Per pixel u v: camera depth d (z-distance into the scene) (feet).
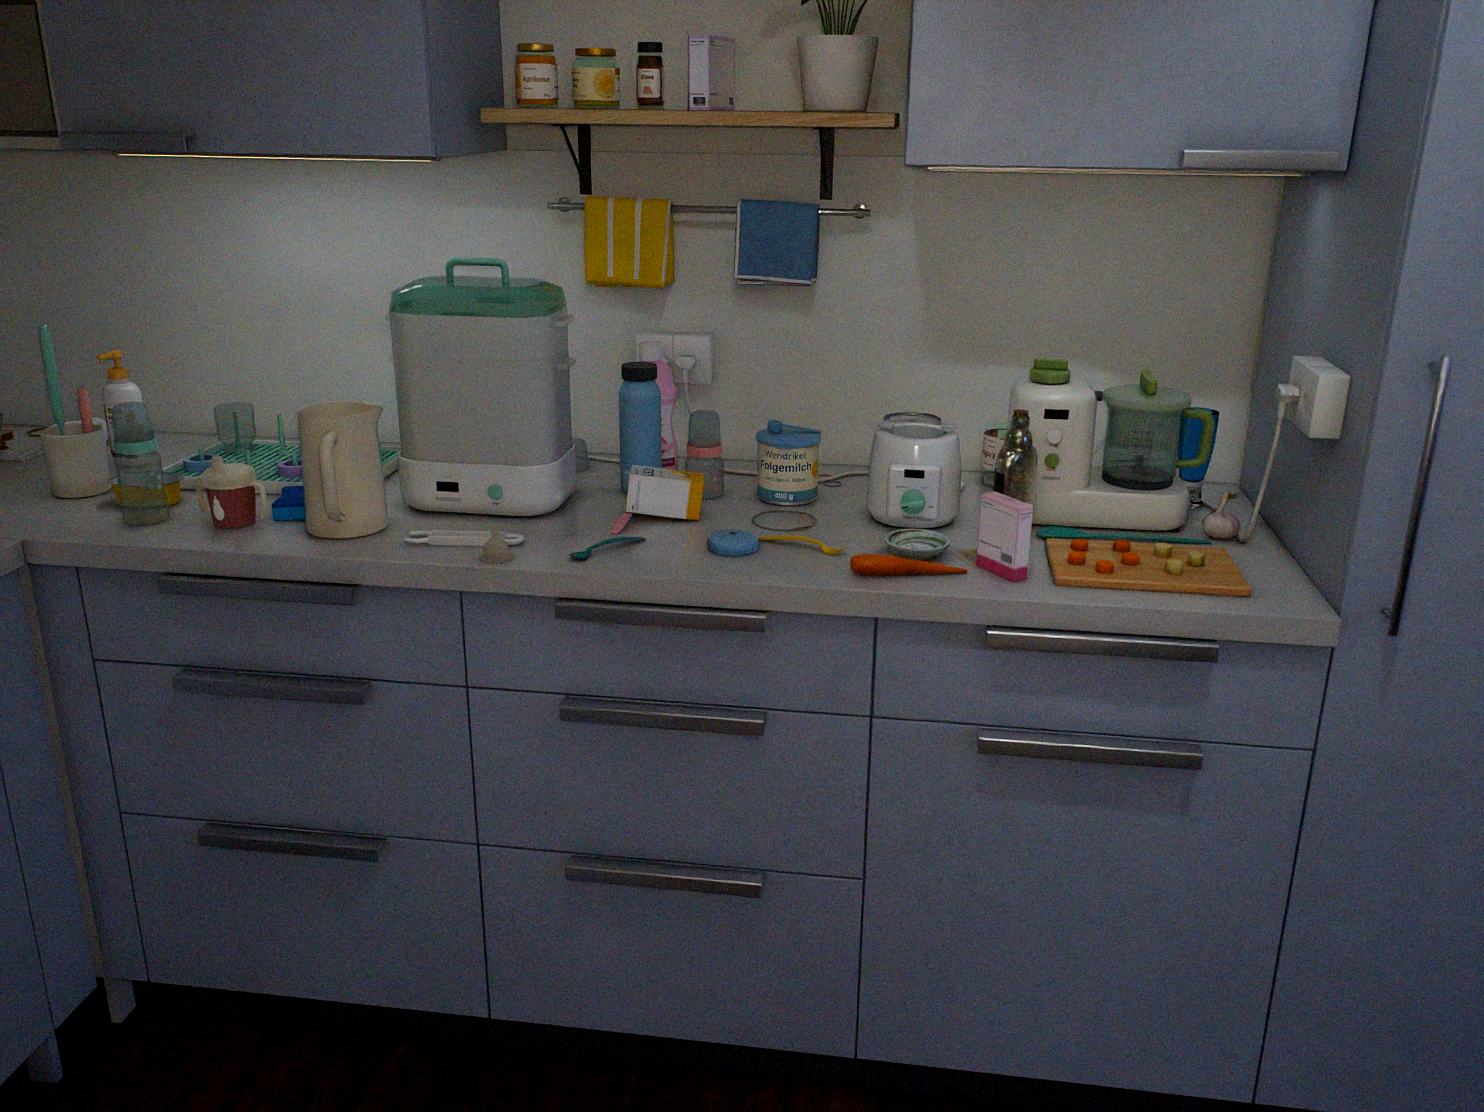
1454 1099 6.173
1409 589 5.395
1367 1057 6.167
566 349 6.667
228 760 6.563
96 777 6.719
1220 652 5.606
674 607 5.845
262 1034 7.273
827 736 6.021
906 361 7.398
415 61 6.132
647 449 6.937
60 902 6.751
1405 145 5.027
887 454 6.422
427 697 6.268
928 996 6.419
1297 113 5.655
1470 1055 6.082
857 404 7.523
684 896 6.434
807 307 7.378
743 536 6.153
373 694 6.307
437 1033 7.233
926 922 6.278
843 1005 6.511
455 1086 6.903
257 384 8.037
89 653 6.469
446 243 7.562
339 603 6.045
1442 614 5.410
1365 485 5.280
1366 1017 6.096
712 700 6.046
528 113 6.649
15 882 6.401
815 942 6.411
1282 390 5.804
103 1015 7.416
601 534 6.383
